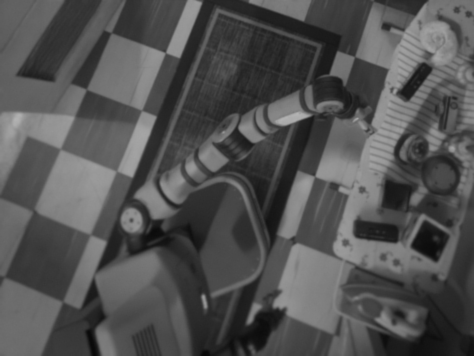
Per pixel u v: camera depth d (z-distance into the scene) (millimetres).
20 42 2000
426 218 1479
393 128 1631
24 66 2115
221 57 2579
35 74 2268
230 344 1456
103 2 2491
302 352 2286
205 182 2203
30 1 1931
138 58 2589
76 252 2395
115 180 2462
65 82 2503
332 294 2335
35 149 2501
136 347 1001
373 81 2541
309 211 2415
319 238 2388
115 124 2520
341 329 2278
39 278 2374
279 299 2335
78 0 2309
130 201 1320
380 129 1631
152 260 1241
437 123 1632
